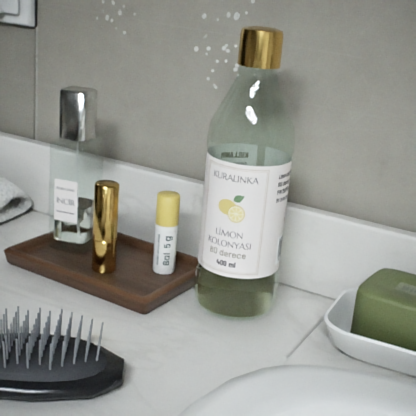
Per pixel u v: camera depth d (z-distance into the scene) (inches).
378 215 23.71
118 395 18.32
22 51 29.01
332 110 23.57
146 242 26.36
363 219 23.98
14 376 17.55
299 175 24.68
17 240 26.96
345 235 23.69
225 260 21.83
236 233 21.48
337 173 24.02
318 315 23.36
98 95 27.79
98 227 23.65
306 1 23.09
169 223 23.90
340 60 23.04
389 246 23.08
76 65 27.93
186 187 26.12
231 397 17.81
